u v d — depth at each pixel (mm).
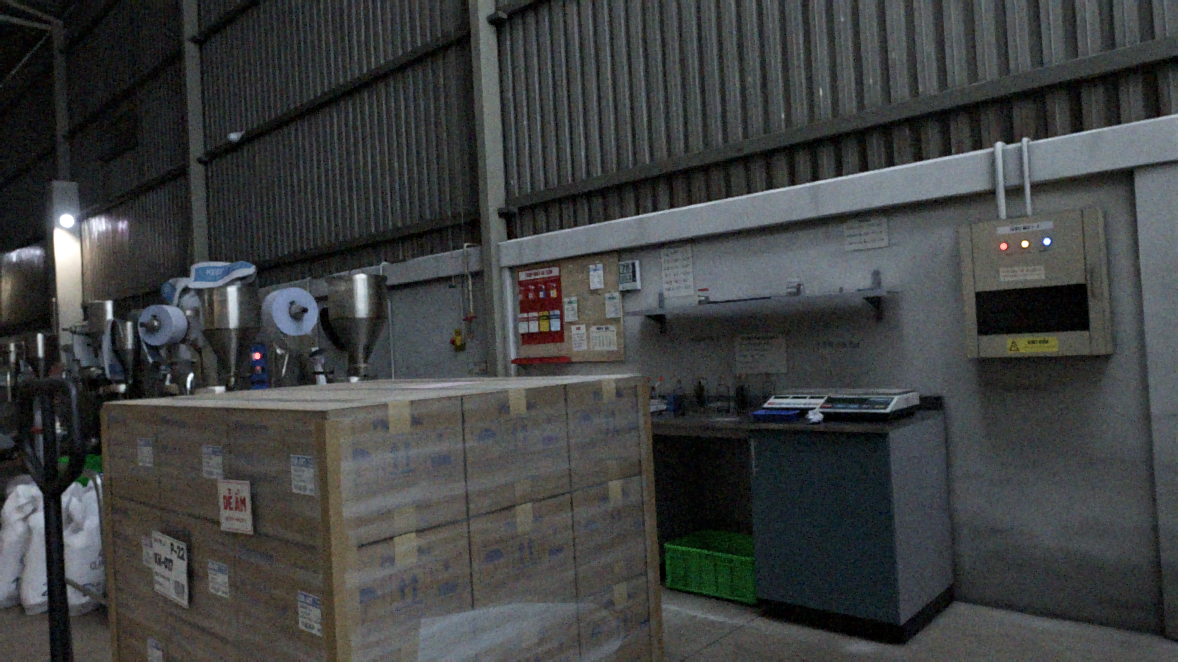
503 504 1662
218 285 6392
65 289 11719
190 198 8662
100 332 9208
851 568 3121
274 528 1511
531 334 5231
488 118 5369
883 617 3039
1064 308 3093
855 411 3217
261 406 1584
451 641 1545
